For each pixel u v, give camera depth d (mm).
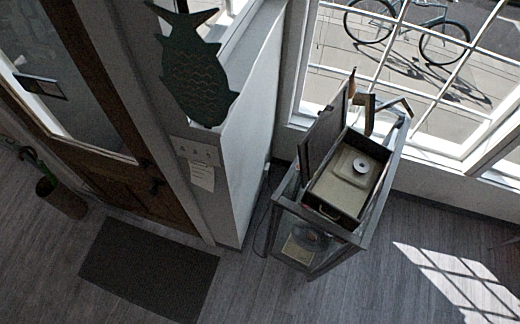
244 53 918
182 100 648
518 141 1308
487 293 1809
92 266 1945
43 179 1838
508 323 1679
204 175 992
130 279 1910
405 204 2250
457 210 2147
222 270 1974
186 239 2093
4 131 1655
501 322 1685
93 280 1890
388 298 1850
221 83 567
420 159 1789
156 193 1209
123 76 627
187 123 754
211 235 1801
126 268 1952
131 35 528
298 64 1483
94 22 496
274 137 2124
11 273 1866
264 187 2334
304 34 1384
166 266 1973
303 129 1910
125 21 499
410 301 1828
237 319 1794
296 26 1263
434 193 2066
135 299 1835
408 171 1947
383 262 1995
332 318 1792
